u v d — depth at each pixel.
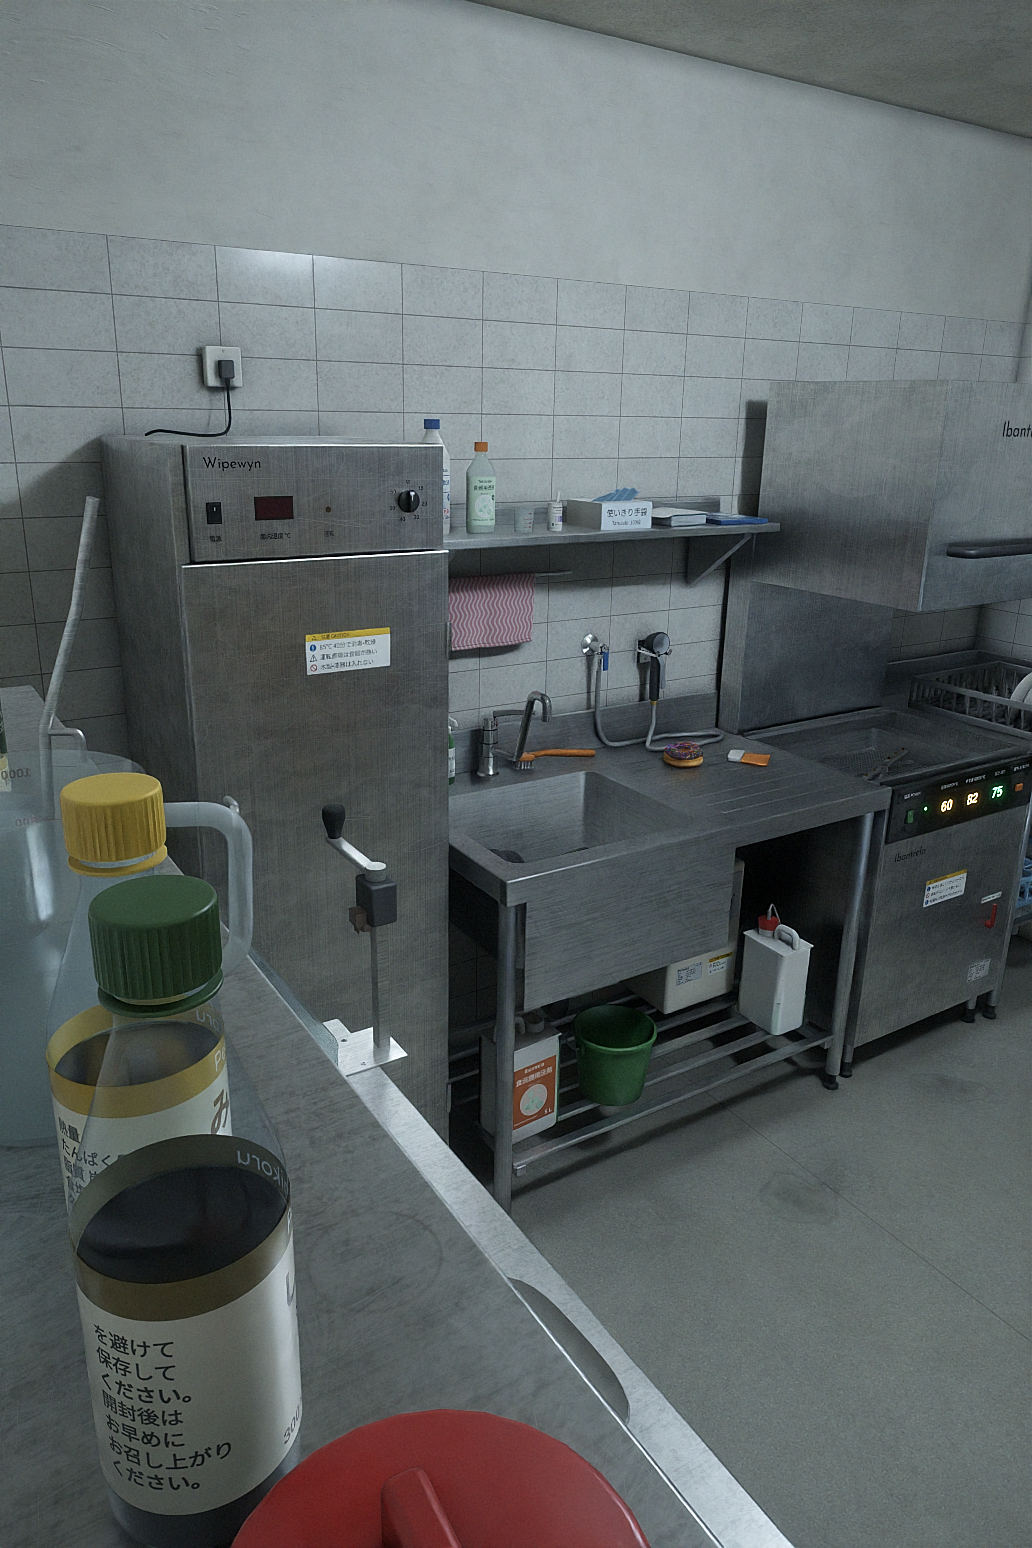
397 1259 0.409
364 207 2.186
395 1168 0.458
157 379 2.067
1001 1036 3.124
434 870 2.125
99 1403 0.292
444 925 2.176
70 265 1.936
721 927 2.405
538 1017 2.389
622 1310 2.145
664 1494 0.322
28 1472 0.325
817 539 2.680
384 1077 1.446
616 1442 0.338
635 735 2.935
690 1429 0.953
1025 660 3.522
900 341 3.108
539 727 2.751
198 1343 0.278
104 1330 0.279
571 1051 3.010
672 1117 2.736
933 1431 1.902
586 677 2.831
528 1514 0.216
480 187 2.306
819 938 2.881
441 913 2.164
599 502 2.482
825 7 2.179
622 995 2.975
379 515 1.854
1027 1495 1.792
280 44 2.020
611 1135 2.663
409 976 2.165
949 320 3.193
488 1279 0.401
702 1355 2.046
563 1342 1.027
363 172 2.166
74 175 1.901
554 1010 2.639
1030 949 3.641
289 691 1.855
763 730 3.044
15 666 2.073
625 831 2.616
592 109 2.395
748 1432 1.893
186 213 2.014
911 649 3.526
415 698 1.993
